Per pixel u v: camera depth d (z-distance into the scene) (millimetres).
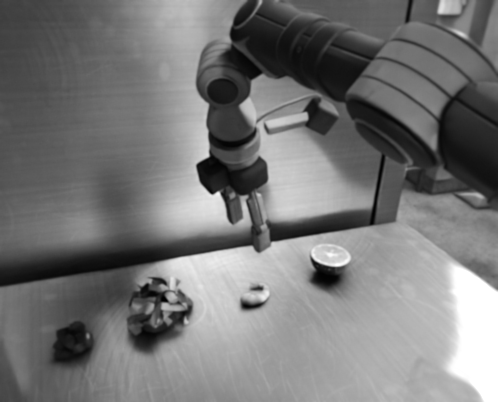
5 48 549
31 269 672
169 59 617
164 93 633
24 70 565
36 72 570
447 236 2533
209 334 564
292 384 503
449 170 239
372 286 661
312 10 657
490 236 2551
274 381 505
